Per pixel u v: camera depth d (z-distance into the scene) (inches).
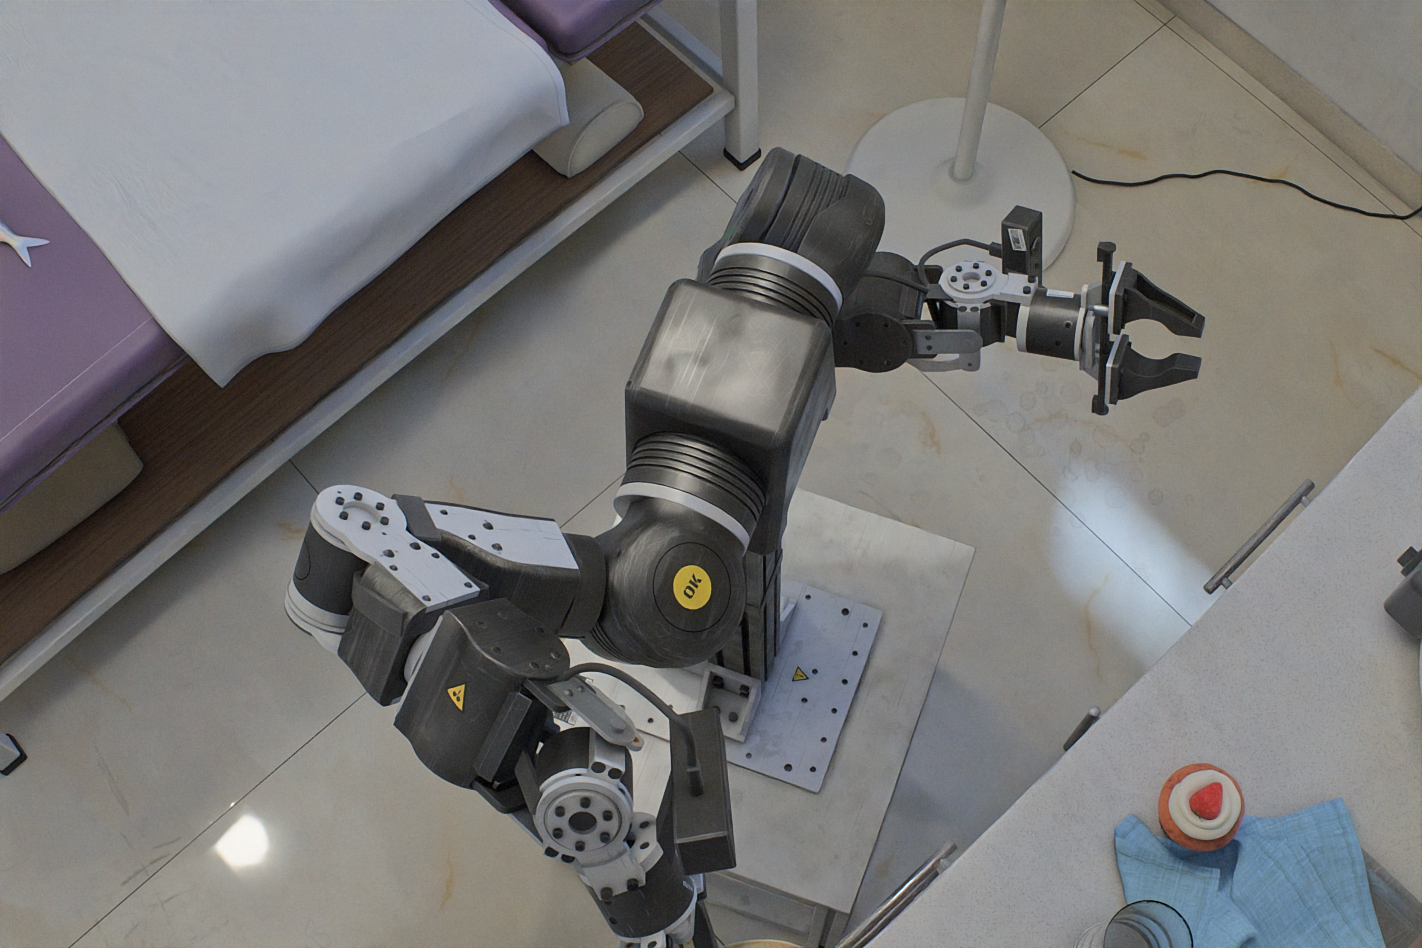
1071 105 104.21
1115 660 90.27
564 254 100.57
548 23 75.23
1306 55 99.63
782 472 43.61
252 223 70.44
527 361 97.84
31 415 67.52
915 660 71.24
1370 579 56.70
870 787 69.17
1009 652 90.57
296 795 88.15
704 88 94.98
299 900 85.96
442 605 36.92
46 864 86.71
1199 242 100.23
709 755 36.29
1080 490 94.12
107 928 85.36
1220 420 95.64
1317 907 51.83
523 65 73.39
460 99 72.58
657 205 101.77
